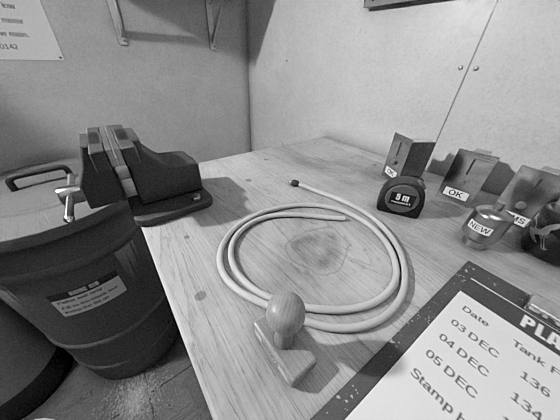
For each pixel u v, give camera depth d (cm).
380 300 24.4
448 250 32.5
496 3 39.6
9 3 59.1
